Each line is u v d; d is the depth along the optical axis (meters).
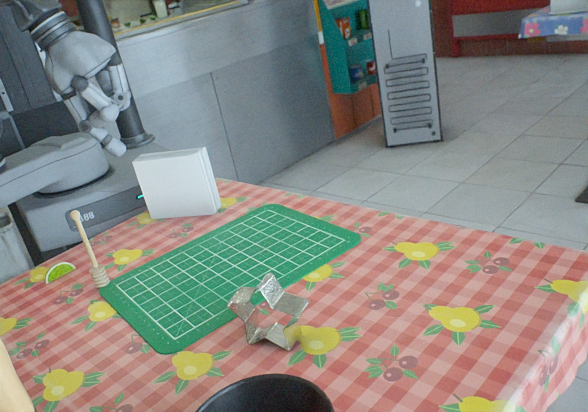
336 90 3.337
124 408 0.519
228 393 0.441
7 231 2.474
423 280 0.613
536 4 4.255
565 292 0.548
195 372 0.546
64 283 0.775
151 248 0.823
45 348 0.636
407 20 2.846
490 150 2.858
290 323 0.534
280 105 3.075
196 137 2.704
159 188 0.895
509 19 4.439
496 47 4.685
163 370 0.559
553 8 1.876
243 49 2.799
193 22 2.580
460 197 2.441
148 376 0.555
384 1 2.826
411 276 0.625
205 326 0.610
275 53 2.988
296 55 3.103
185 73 2.577
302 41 3.119
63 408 0.536
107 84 0.855
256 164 3.015
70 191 0.992
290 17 2.995
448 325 0.537
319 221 0.791
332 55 3.242
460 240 0.675
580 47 4.239
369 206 2.536
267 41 2.905
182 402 0.511
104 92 0.857
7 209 3.512
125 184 0.993
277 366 0.531
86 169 0.999
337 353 0.531
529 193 2.350
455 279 0.603
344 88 3.287
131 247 0.840
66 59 0.773
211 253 0.766
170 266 0.755
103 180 1.019
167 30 2.489
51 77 0.787
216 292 0.671
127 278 0.748
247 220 0.842
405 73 2.965
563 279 0.567
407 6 2.817
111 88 0.855
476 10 4.593
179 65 2.547
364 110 3.623
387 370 0.497
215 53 2.680
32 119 1.145
